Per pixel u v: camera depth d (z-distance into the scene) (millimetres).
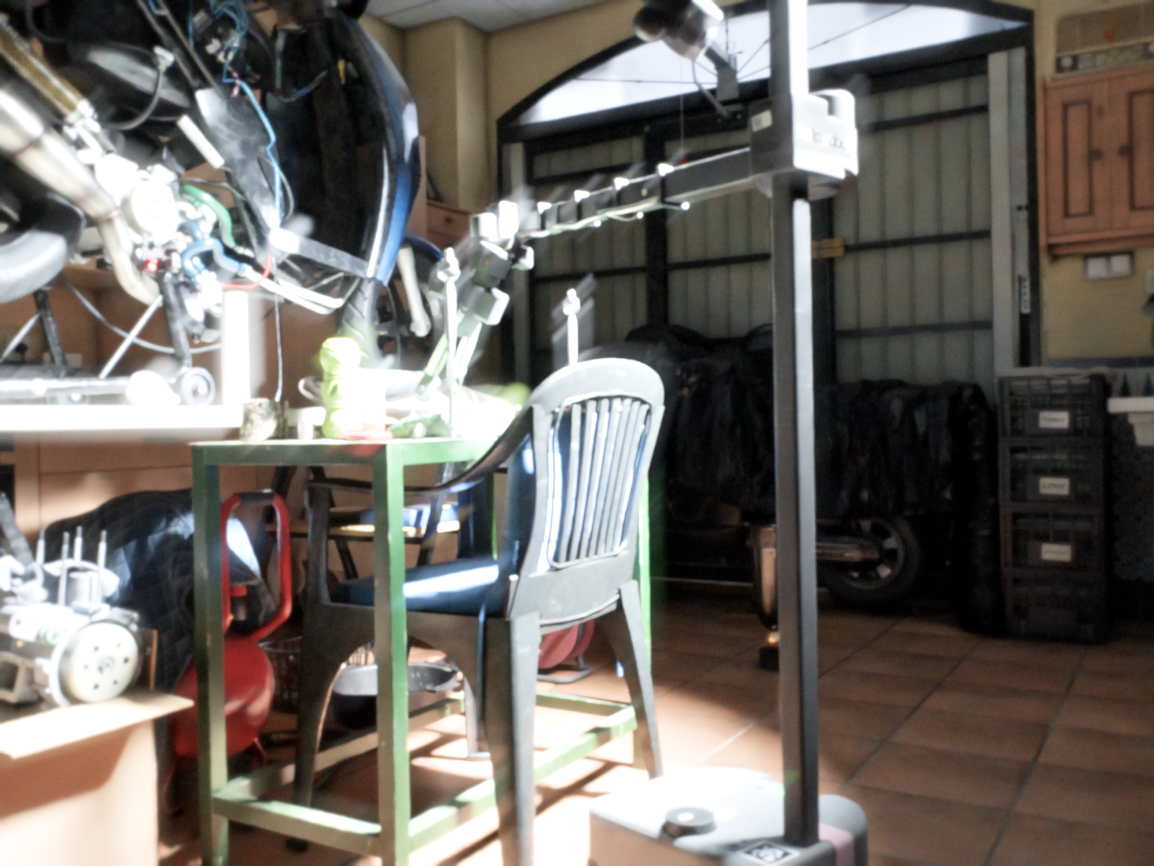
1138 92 3393
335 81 2598
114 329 2271
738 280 4566
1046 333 3873
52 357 2198
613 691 2791
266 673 2052
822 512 3625
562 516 1699
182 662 1909
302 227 2750
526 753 1609
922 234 4158
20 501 2999
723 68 4514
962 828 1821
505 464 3416
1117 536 3628
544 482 1634
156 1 2011
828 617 3760
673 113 4663
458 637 1660
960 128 4077
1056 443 3261
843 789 2024
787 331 1368
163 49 2024
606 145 4890
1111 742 2277
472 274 1859
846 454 3626
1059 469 3291
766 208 4495
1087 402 3241
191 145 2170
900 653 3169
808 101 1354
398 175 2540
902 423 3564
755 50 4469
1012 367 3923
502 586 1648
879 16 4194
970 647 3232
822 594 4249
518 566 1644
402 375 2126
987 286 4034
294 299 2412
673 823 1421
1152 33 3406
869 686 2791
